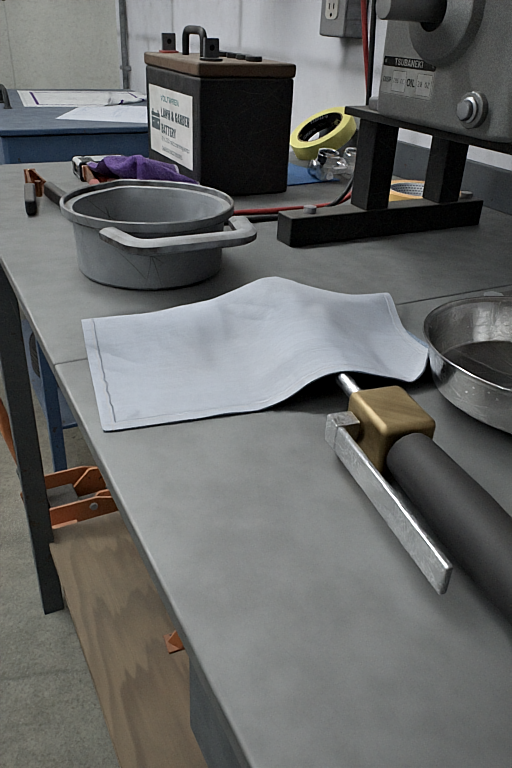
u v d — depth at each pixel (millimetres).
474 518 267
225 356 432
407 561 282
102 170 791
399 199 800
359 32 1011
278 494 318
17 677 1199
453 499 278
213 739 302
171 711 954
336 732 213
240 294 458
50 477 1511
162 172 752
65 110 1513
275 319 442
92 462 1777
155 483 321
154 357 425
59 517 1423
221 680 227
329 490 322
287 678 229
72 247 631
